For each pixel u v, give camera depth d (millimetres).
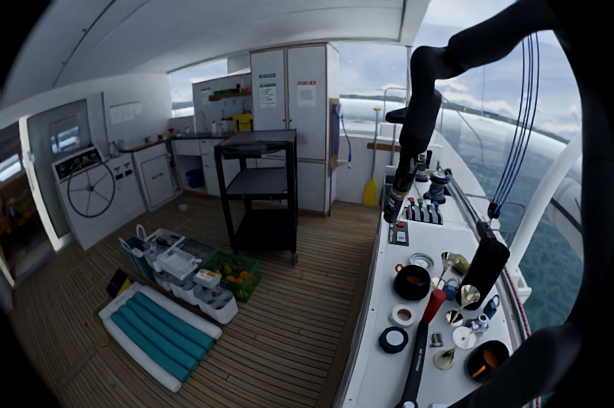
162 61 2384
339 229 2447
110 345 974
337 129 2457
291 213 1737
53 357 591
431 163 2438
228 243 2228
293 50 1964
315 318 1423
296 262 1876
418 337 425
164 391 809
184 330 1178
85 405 434
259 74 2193
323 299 1580
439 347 407
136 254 1569
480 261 445
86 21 583
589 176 82
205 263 1637
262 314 1454
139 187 2728
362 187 2901
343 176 2935
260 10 1323
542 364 77
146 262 1572
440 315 496
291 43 2409
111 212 2280
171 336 1116
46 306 979
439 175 1187
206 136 2893
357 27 1741
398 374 367
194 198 3239
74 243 1978
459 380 307
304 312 1474
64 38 580
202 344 1116
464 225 977
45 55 573
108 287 1427
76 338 883
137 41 1345
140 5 756
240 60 2885
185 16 1166
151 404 697
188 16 1182
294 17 1531
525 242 681
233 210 2880
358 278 1764
